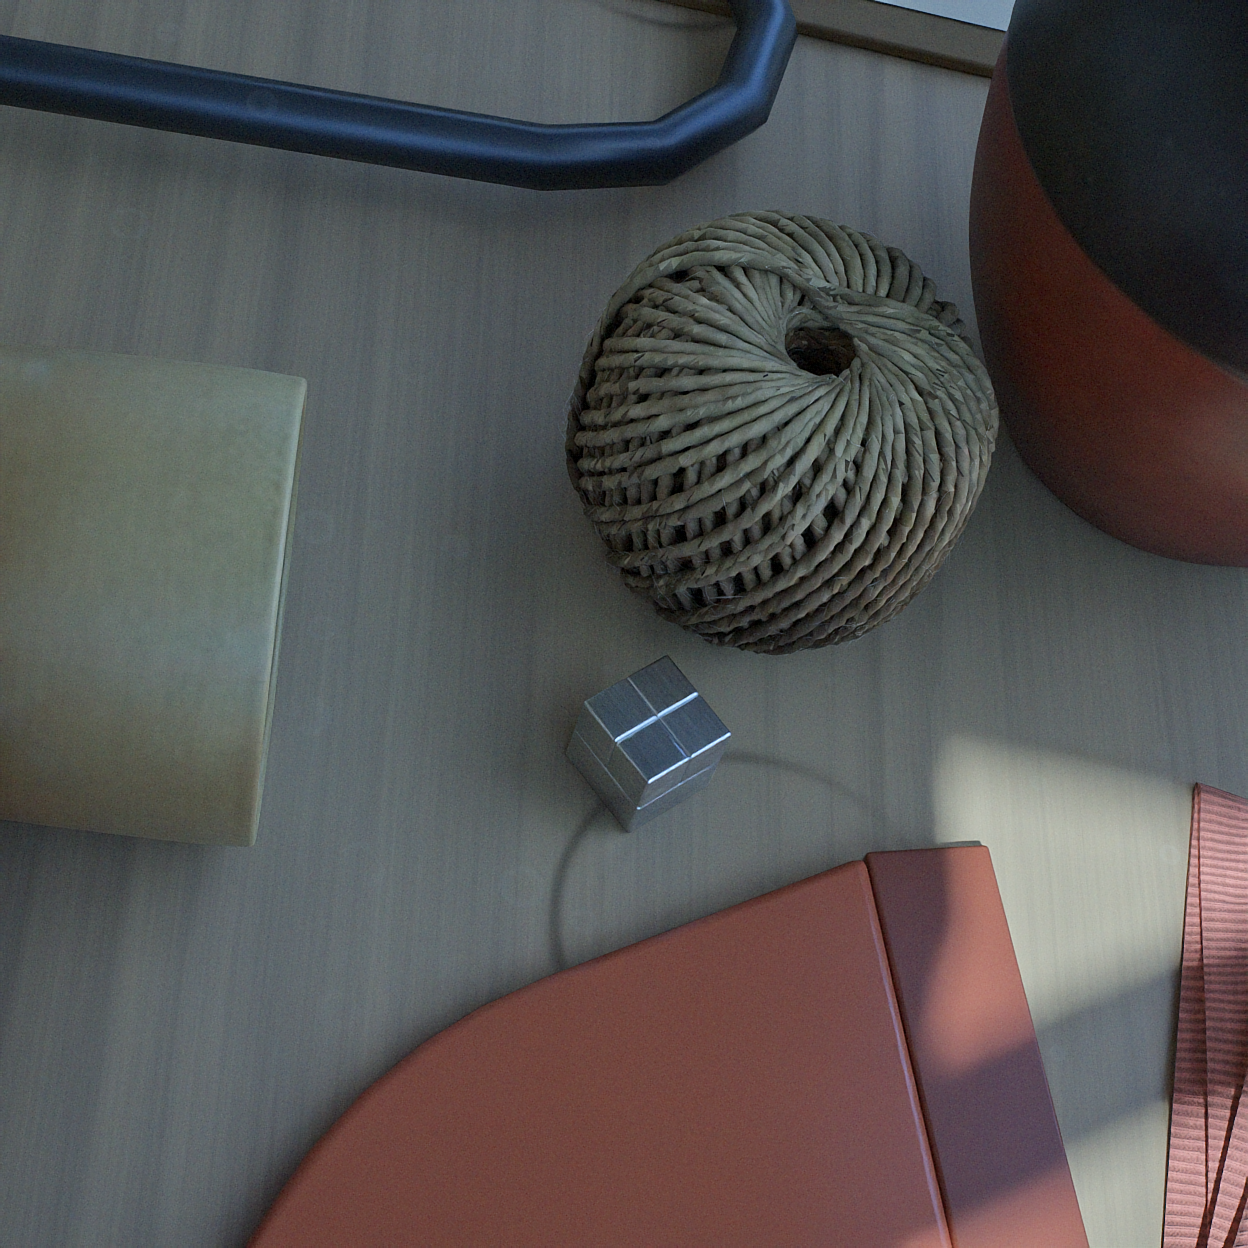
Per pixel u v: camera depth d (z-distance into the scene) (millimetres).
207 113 505
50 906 425
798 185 548
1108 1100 442
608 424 453
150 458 380
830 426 434
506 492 489
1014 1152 425
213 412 389
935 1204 417
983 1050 435
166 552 375
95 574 373
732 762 465
